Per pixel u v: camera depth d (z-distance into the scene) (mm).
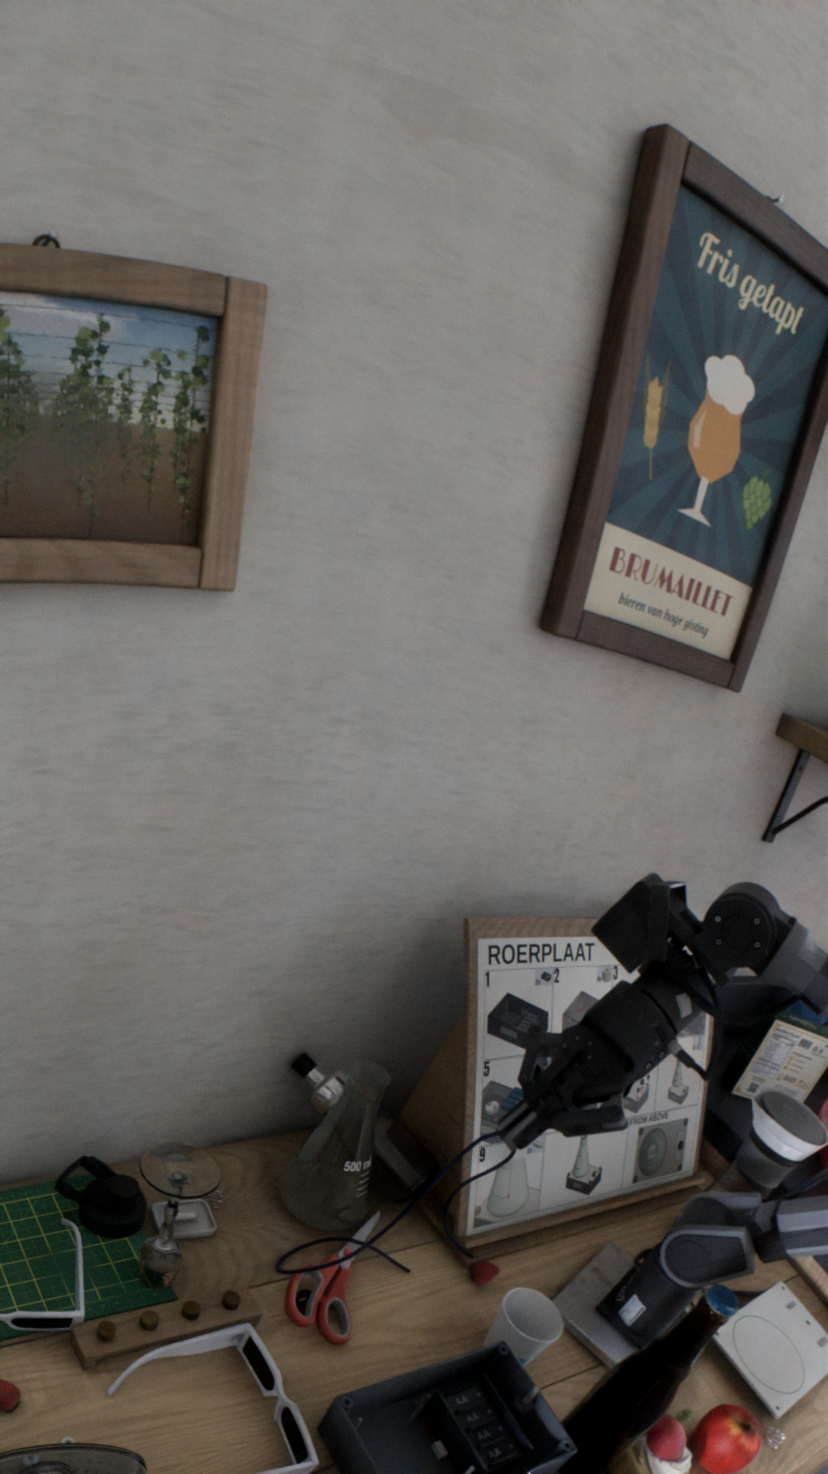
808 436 368
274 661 539
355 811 657
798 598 520
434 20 172
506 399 384
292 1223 848
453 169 249
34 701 530
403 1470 659
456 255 298
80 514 424
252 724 577
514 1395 683
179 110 226
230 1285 794
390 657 550
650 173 224
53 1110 834
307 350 357
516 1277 805
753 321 300
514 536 475
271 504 444
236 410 374
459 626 535
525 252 291
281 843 667
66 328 327
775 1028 843
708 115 190
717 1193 658
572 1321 752
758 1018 533
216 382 361
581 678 583
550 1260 821
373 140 237
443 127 226
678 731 640
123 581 458
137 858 648
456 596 514
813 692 613
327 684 561
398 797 654
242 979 771
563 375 365
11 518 419
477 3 161
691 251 265
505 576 502
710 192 224
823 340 301
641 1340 730
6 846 612
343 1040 868
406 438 410
